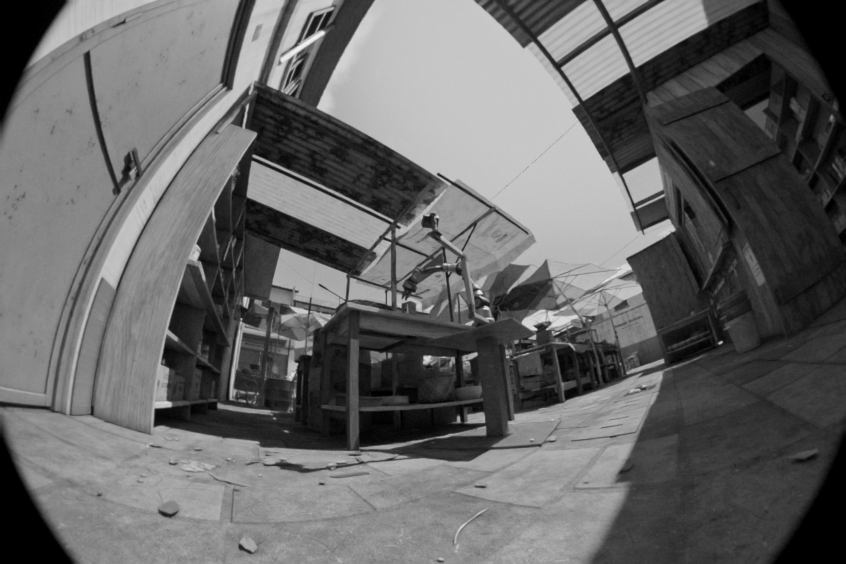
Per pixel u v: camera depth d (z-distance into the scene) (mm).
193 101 823
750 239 675
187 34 455
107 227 483
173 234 832
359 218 2896
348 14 2675
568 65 1503
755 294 895
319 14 1823
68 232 272
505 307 5442
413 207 2735
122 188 523
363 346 1799
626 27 998
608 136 2111
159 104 556
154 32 282
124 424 420
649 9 732
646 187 2700
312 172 2318
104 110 264
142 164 612
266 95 1553
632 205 2941
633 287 5199
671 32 832
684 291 2868
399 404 1482
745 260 957
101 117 265
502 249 3289
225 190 1298
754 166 647
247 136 1292
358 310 1381
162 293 728
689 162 1328
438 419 2189
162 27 301
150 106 503
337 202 2679
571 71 1550
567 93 1774
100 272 453
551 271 4374
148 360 597
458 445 1024
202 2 391
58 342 233
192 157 993
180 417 957
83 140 231
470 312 1305
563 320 7391
